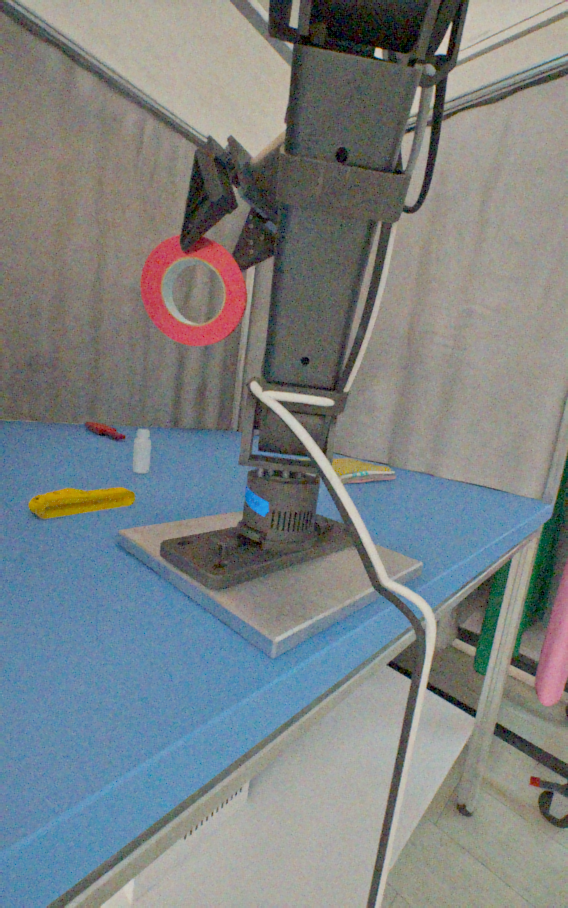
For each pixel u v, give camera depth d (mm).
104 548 331
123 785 143
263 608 245
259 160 422
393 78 175
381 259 227
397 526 515
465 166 970
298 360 284
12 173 928
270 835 649
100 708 171
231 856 612
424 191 284
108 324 1158
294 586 280
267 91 2088
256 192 425
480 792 1026
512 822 958
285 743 240
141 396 1272
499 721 1284
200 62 1802
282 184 210
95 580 277
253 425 332
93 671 192
